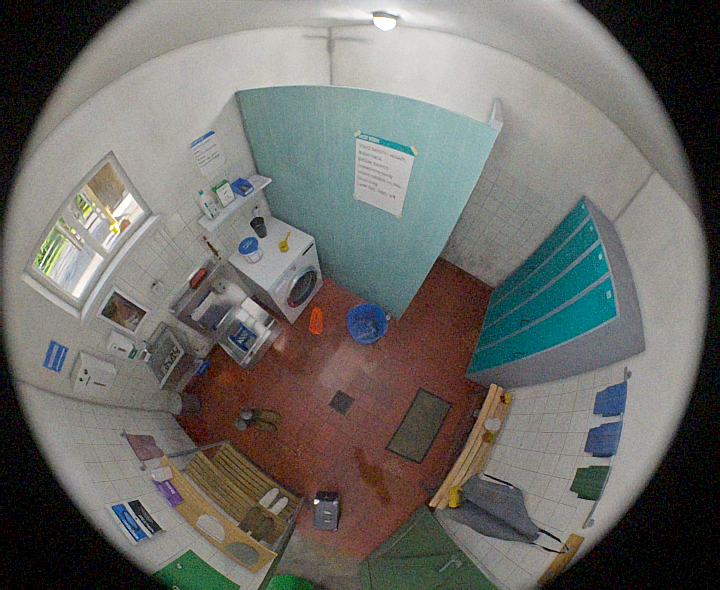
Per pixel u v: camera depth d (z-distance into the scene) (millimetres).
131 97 359
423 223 1074
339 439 1693
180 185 978
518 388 1474
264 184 1423
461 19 345
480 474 1127
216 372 1937
